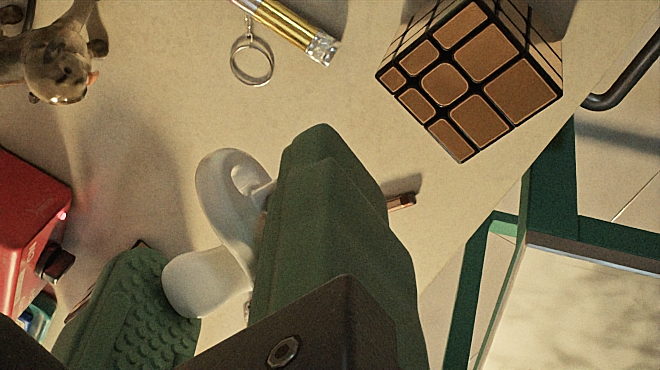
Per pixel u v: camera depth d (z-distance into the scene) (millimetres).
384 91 359
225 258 163
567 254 391
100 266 506
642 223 1316
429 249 410
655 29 1103
